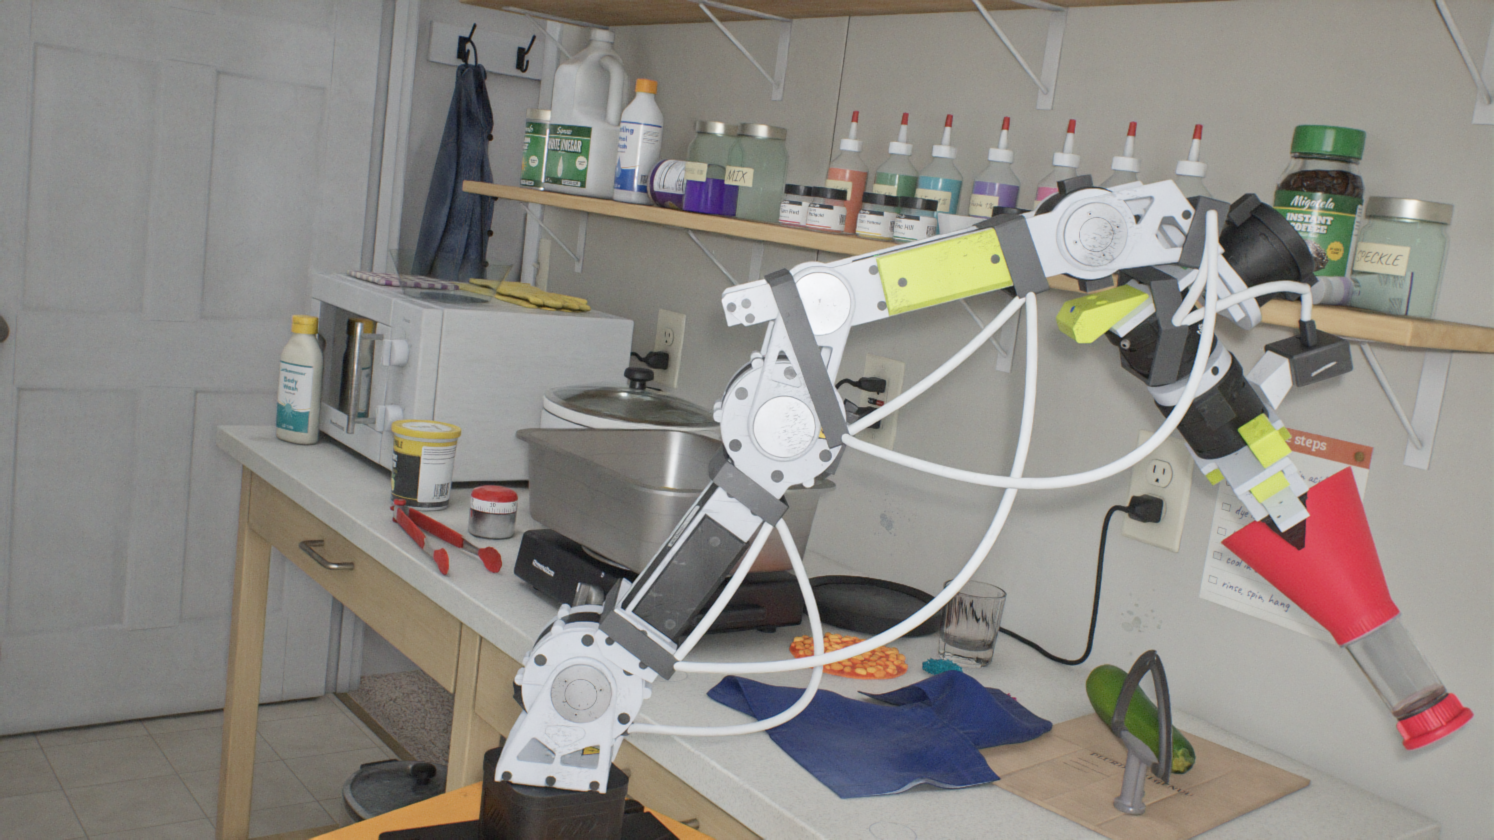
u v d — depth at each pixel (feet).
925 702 4.482
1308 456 4.682
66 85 9.701
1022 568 5.681
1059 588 5.527
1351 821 4.172
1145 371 3.153
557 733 3.166
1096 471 2.728
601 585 4.986
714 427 6.255
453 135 11.554
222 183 10.477
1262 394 3.232
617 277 8.169
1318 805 4.264
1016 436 5.714
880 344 6.368
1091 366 5.413
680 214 6.438
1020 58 5.463
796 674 4.847
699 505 3.233
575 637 3.154
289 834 8.340
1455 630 4.293
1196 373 2.760
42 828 9.100
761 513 3.091
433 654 5.800
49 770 9.913
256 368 10.894
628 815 3.592
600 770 3.179
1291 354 3.177
